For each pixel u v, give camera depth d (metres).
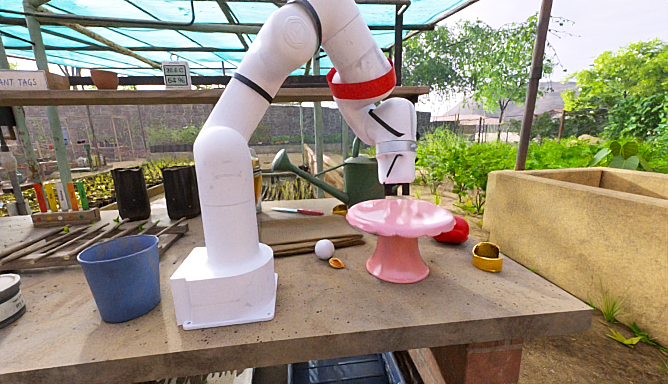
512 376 0.517
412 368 0.755
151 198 4.739
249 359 0.371
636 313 1.437
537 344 1.372
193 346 0.364
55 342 0.380
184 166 0.950
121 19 1.685
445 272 0.523
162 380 0.692
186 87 0.856
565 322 0.415
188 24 1.697
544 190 1.910
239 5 3.186
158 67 3.088
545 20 2.257
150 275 0.427
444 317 0.403
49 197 0.874
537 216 1.976
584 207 1.655
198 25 1.733
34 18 1.645
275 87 0.512
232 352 0.366
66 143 11.717
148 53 5.991
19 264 0.565
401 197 1.099
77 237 0.649
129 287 0.404
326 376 0.802
